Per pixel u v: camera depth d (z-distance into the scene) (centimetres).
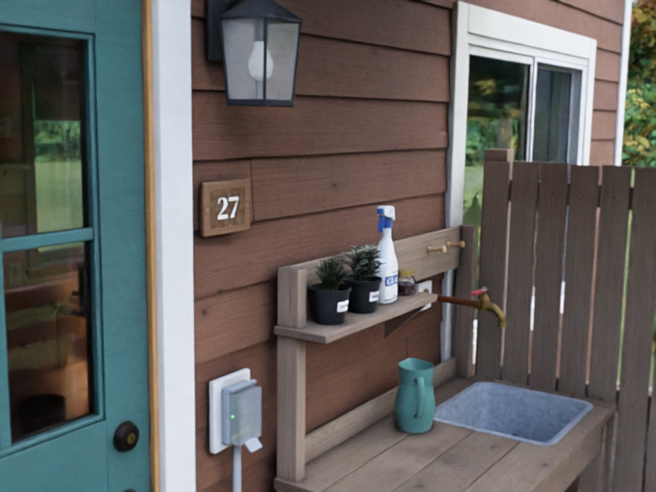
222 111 186.4
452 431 242.9
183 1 168.3
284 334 202.1
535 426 278.0
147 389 174.9
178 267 174.6
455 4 275.7
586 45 392.4
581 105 398.9
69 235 155.2
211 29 177.0
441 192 281.6
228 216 187.4
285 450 208.2
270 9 170.2
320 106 218.4
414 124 262.0
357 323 207.7
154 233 170.6
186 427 181.5
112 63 158.7
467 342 290.7
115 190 162.3
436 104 274.4
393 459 222.4
